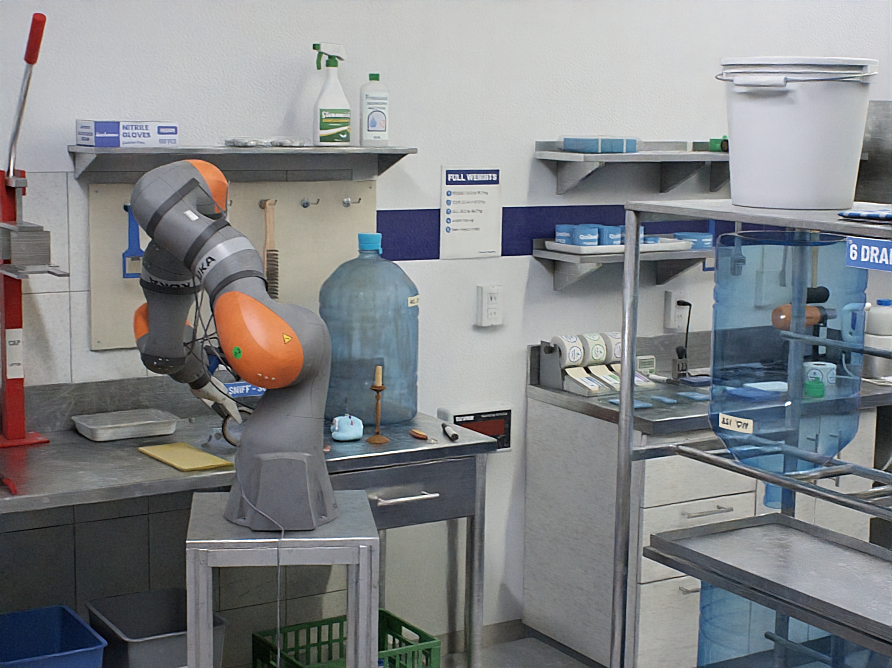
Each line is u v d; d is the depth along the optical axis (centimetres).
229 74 395.0
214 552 299.4
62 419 382.4
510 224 448.0
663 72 470.4
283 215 407.3
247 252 315.7
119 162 382.5
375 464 364.3
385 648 419.1
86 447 364.9
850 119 256.0
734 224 494.6
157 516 401.2
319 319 313.9
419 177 429.4
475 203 439.8
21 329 364.9
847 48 510.6
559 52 448.9
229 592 415.5
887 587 258.7
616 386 444.8
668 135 475.0
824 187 256.8
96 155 362.9
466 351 445.9
